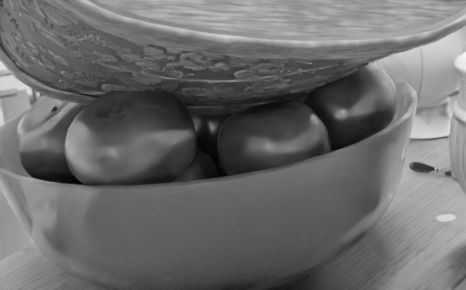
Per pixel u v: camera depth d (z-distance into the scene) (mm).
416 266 653
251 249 567
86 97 611
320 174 559
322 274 659
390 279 640
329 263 673
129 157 547
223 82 541
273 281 598
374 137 577
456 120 604
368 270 656
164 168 555
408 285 629
